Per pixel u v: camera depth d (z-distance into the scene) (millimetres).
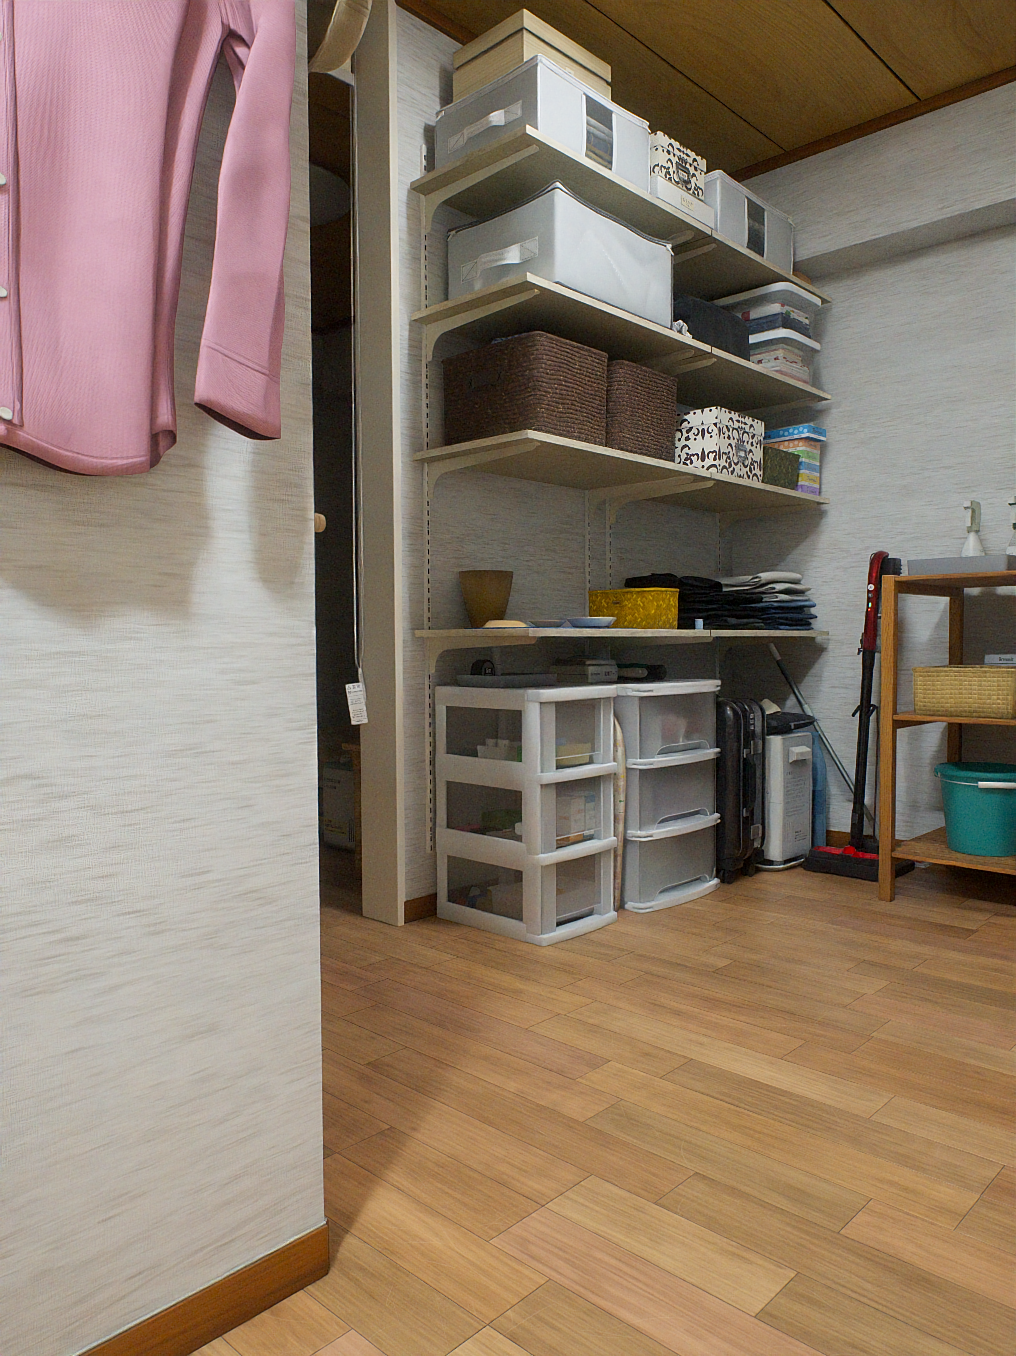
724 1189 1333
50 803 918
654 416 2732
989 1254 1190
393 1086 1647
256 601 1073
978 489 3148
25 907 904
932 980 2144
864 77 2899
